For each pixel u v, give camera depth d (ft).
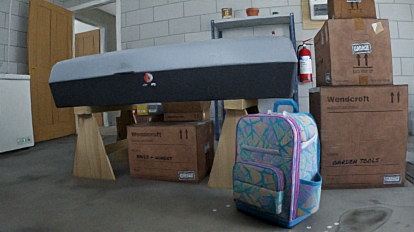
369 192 3.617
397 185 3.642
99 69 4.731
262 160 3.103
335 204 3.368
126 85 4.616
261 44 3.955
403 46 8.631
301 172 2.873
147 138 4.987
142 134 5.020
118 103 4.755
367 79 3.737
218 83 4.186
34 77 10.356
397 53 8.734
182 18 11.098
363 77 3.750
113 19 17.595
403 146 3.588
